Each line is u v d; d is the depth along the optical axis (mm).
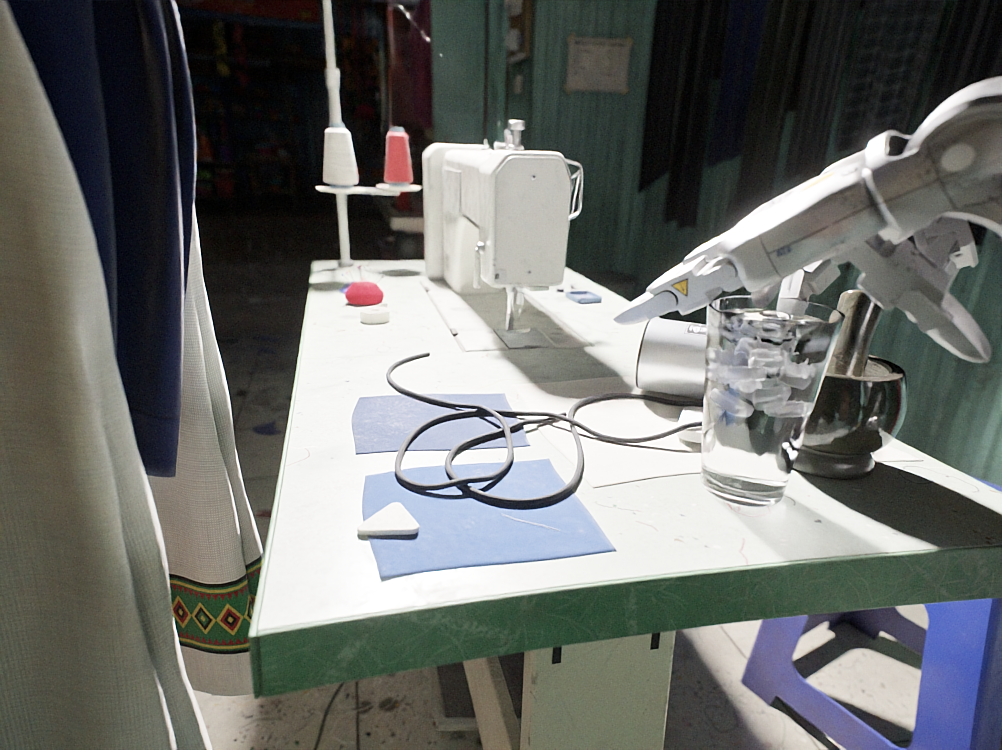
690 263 447
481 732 887
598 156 3228
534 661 571
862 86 1879
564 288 1222
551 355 852
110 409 365
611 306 1129
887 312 1958
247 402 2667
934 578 467
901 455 598
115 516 369
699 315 2929
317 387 717
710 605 432
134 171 402
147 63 382
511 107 3462
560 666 579
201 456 625
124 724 406
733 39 2405
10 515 378
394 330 945
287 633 365
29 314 334
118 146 397
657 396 718
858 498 523
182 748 450
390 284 1253
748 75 2338
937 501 525
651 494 514
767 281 399
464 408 663
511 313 933
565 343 901
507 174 817
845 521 490
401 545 439
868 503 516
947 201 344
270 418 2520
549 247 861
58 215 320
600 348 888
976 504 524
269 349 3331
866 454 563
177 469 640
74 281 329
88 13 357
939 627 1052
